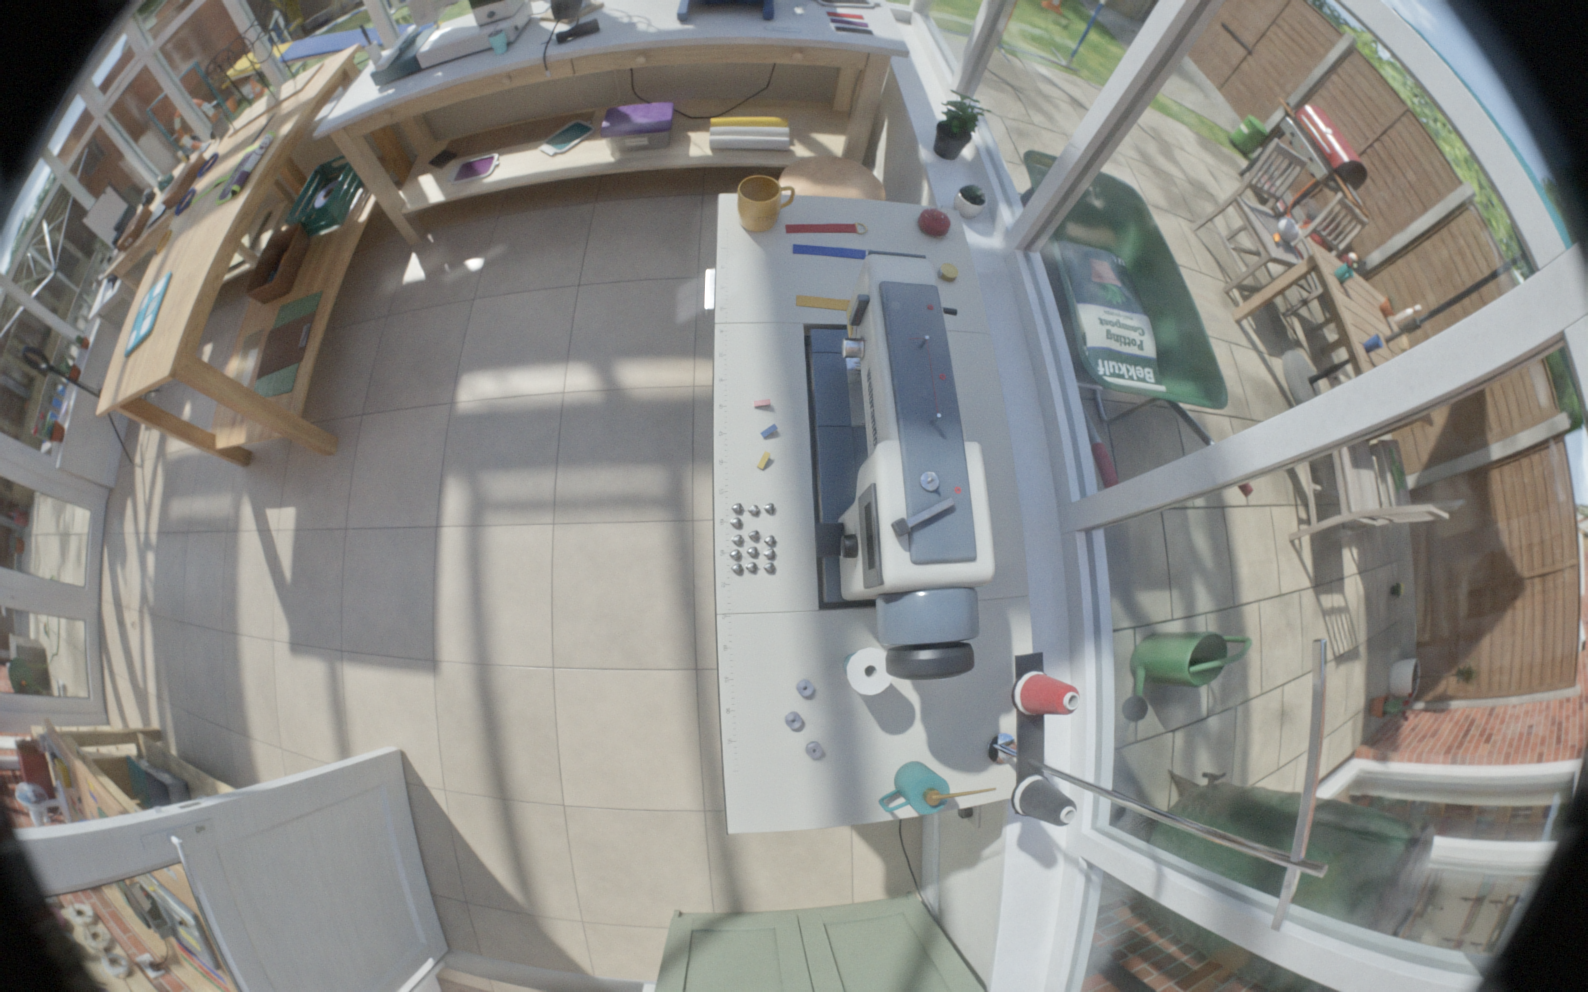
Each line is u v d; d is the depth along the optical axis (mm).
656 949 1277
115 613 1113
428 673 1393
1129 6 2980
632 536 1546
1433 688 1400
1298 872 196
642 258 1744
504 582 1480
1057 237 1450
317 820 834
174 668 1178
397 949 916
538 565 1501
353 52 902
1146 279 1389
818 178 1313
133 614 1157
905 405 577
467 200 1757
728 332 877
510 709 1404
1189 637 1384
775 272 911
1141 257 1393
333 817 903
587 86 1588
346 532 1446
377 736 1321
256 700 1255
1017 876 874
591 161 1577
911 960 987
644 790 1397
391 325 1613
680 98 1743
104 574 1128
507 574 1486
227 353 1511
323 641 1358
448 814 1301
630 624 1494
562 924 1263
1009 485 867
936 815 1349
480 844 1293
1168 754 1544
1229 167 2486
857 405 869
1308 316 2213
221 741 1172
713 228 1795
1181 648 1368
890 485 563
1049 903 863
